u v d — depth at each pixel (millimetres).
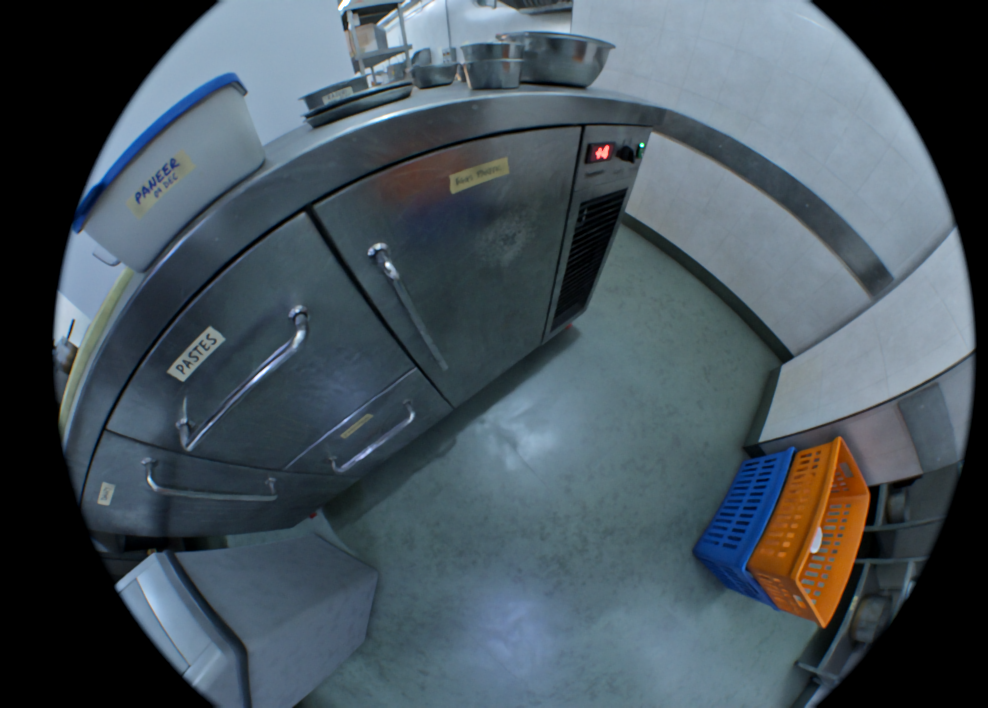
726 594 529
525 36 201
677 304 1215
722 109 590
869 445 279
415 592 602
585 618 563
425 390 564
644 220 1411
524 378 1002
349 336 300
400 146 162
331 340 280
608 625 541
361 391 397
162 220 60
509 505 774
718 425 891
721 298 1259
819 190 458
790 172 531
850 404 362
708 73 502
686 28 382
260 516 376
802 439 536
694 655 410
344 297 254
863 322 417
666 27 434
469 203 281
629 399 959
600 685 403
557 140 274
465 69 188
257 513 360
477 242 344
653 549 674
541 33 189
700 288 1292
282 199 125
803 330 848
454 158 218
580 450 867
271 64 188
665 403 948
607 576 639
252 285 157
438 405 677
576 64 237
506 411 937
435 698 368
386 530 705
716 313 1200
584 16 600
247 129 82
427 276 328
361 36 703
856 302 510
